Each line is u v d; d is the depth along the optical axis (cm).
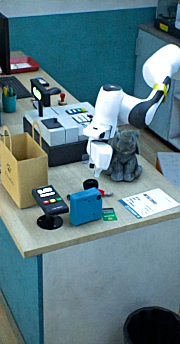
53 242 186.4
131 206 208.2
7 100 279.8
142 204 209.7
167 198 214.2
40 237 188.7
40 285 192.5
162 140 429.3
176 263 221.2
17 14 371.2
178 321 214.4
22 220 197.5
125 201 211.2
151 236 206.4
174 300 233.0
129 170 224.0
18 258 212.3
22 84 319.1
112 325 222.1
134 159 224.1
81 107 260.2
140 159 243.0
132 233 200.8
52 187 197.8
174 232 211.3
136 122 182.3
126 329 208.0
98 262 200.2
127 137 207.9
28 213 201.6
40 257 186.0
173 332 217.5
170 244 213.7
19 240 186.8
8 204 206.6
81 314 210.1
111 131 183.0
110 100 178.4
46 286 194.1
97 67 420.2
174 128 408.2
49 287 195.0
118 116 187.1
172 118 402.5
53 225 194.3
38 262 186.7
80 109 257.6
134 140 219.1
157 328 221.6
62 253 189.7
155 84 190.5
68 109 257.4
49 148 228.4
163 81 190.8
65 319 207.3
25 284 209.8
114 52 420.5
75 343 217.1
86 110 256.9
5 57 281.2
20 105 293.8
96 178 226.5
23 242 185.8
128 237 200.9
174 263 220.7
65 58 404.0
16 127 268.6
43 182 203.3
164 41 387.0
